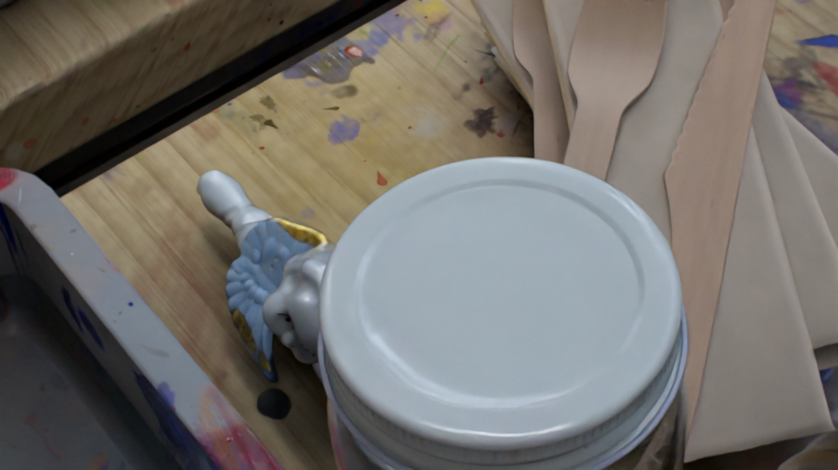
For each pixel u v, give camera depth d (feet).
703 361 1.443
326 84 1.808
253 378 1.568
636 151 1.526
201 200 1.621
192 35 1.948
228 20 1.969
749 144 1.501
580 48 1.563
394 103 1.782
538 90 1.642
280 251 1.481
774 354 1.436
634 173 1.520
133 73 1.927
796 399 1.420
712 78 1.523
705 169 1.497
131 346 1.360
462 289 1.085
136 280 1.655
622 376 1.029
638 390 1.025
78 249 1.431
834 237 1.544
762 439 1.419
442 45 1.833
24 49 1.881
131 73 1.924
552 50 1.587
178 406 1.319
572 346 1.050
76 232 1.443
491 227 1.117
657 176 1.513
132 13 1.905
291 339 1.408
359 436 1.074
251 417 1.541
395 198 1.135
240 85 2.457
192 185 1.730
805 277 1.468
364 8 2.541
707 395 1.440
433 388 1.038
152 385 1.339
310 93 1.801
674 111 1.529
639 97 1.542
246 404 1.550
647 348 1.040
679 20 1.556
